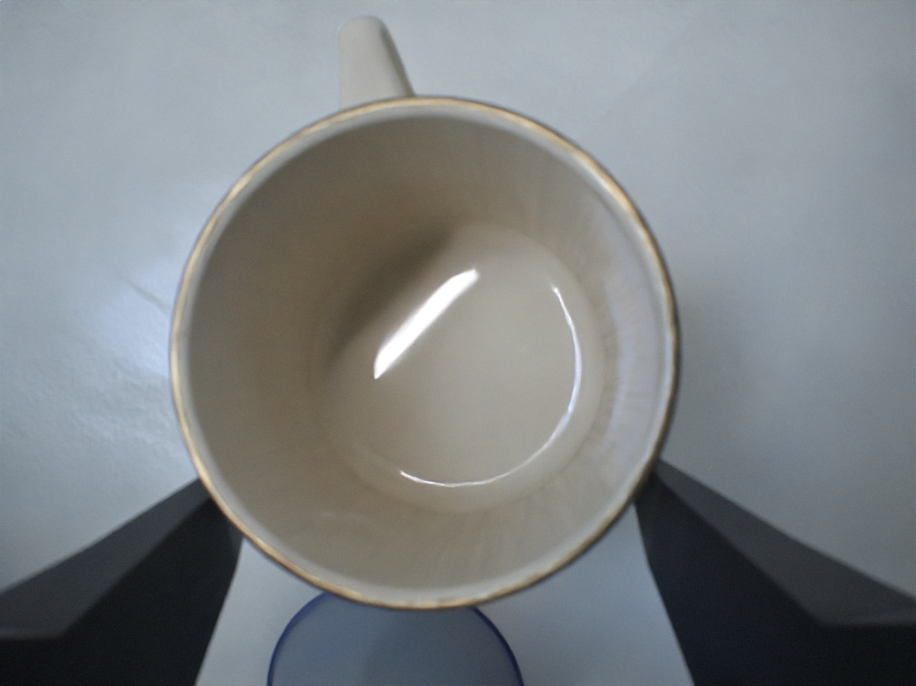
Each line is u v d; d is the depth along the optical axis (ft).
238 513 0.331
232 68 0.624
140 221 0.622
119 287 0.619
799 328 0.560
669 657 0.551
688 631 0.333
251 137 0.617
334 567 0.335
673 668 0.550
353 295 0.567
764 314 0.563
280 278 0.443
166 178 0.622
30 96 0.645
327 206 0.426
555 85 0.594
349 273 0.556
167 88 0.629
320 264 0.495
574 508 0.367
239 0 0.629
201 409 0.346
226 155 0.618
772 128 0.573
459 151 0.387
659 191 0.579
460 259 0.564
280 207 0.381
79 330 0.620
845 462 0.548
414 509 0.523
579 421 0.540
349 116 0.339
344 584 0.324
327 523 0.396
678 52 0.586
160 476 0.602
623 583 0.559
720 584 0.300
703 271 0.571
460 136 0.363
